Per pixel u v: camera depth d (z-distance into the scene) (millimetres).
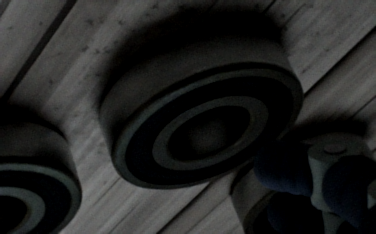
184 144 261
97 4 204
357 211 132
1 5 191
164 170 258
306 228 161
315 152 148
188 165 260
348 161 141
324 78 288
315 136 314
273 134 265
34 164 224
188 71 218
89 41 216
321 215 159
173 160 253
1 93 221
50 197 246
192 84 218
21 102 229
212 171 272
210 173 273
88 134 258
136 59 228
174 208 334
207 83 220
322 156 146
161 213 333
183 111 230
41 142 231
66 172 236
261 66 224
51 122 243
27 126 231
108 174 286
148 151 244
